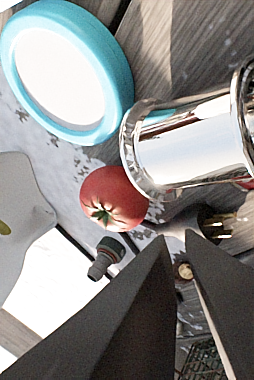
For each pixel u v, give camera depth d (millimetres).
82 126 260
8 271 413
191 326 453
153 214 321
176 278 340
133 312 61
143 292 68
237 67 149
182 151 171
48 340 56
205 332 444
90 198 272
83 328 57
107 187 262
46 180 380
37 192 400
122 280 72
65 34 204
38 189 398
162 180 192
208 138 159
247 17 169
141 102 203
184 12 182
